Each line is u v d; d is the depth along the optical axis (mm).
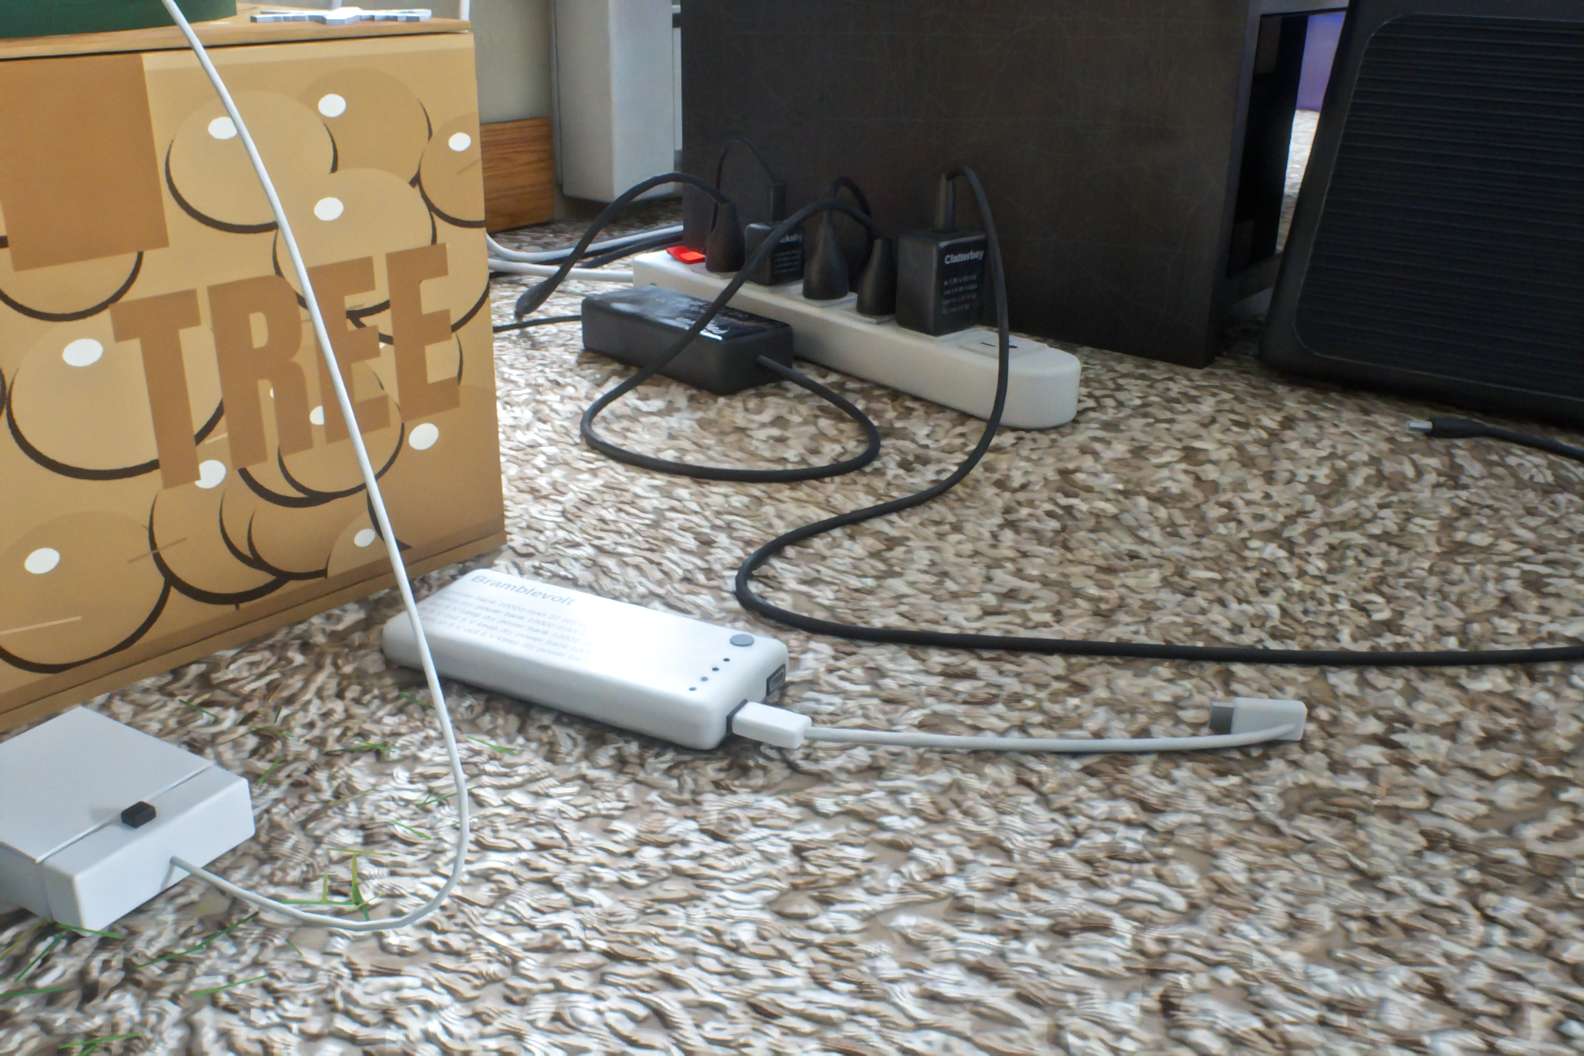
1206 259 798
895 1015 333
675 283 896
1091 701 468
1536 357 715
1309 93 1004
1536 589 552
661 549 577
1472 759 438
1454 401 746
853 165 927
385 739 442
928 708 463
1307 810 412
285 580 506
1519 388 719
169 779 385
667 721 434
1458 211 739
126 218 429
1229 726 447
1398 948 356
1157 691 475
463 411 545
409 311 515
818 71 922
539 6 1130
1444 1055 322
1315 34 990
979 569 563
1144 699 470
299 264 349
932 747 436
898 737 433
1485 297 729
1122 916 367
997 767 431
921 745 434
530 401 751
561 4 1126
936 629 515
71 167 413
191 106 435
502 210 1140
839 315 795
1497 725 457
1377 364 755
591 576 553
